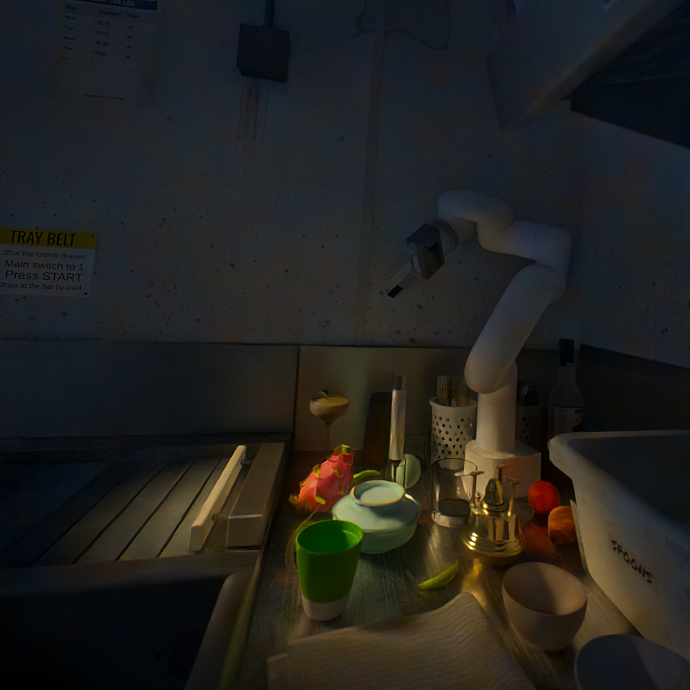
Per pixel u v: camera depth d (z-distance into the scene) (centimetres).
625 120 48.0
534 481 93.8
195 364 106.7
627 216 114.3
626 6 27.9
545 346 129.4
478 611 53.4
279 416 109.9
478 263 126.9
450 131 128.3
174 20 114.0
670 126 49.3
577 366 127.6
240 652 48.8
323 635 50.4
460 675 46.2
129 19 111.5
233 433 106.3
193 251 110.6
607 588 61.0
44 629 51.7
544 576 60.0
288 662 46.6
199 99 113.8
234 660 45.6
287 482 92.5
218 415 106.9
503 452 92.6
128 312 106.3
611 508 54.3
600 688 44.1
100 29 109.8
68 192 105.5
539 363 126.0
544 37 37.3
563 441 70.2
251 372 109.3
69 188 105.7
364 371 115.1
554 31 35.8
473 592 61.5
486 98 131.7
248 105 116.4
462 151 128.6
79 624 52.5
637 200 110.9
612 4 29.0
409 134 125.5
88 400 101.2
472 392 121.0
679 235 96.5
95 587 53.2
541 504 82.4
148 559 57.7
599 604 60.3
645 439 75.1
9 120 104.1
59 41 107.6
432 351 119.5
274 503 78.9
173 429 104.5
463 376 120.8
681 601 46.9
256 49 112.6
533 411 107.8
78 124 107.2
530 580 59.8
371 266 120.1
